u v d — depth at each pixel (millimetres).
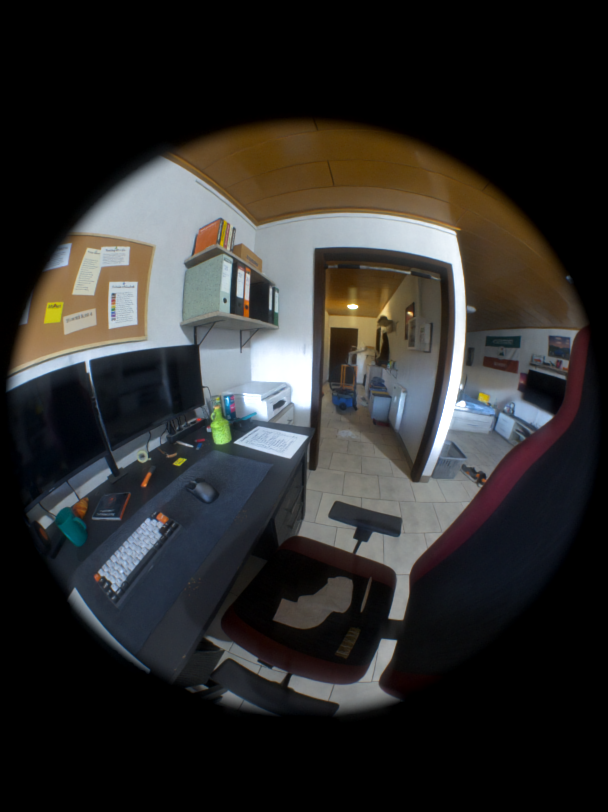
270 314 1155
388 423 2931
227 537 347
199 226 542
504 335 2204
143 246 325
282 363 1466
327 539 1023
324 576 445
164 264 492
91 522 214
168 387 613
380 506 1278
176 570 226
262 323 1069
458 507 1097
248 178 400
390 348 3281
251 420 1045
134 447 579
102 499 304
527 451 145
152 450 656
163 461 594
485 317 2175
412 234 757
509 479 177
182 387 691
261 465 636
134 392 454
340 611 312
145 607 112
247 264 799
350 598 357
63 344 179
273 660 153
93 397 325
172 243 462
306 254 1067
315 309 1224
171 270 549
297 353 1403
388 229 801
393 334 2989
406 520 1104
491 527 177
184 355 667
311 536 1048
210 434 853
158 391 565
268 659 155
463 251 795
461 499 1173
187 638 94
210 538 331
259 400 1067
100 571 104
